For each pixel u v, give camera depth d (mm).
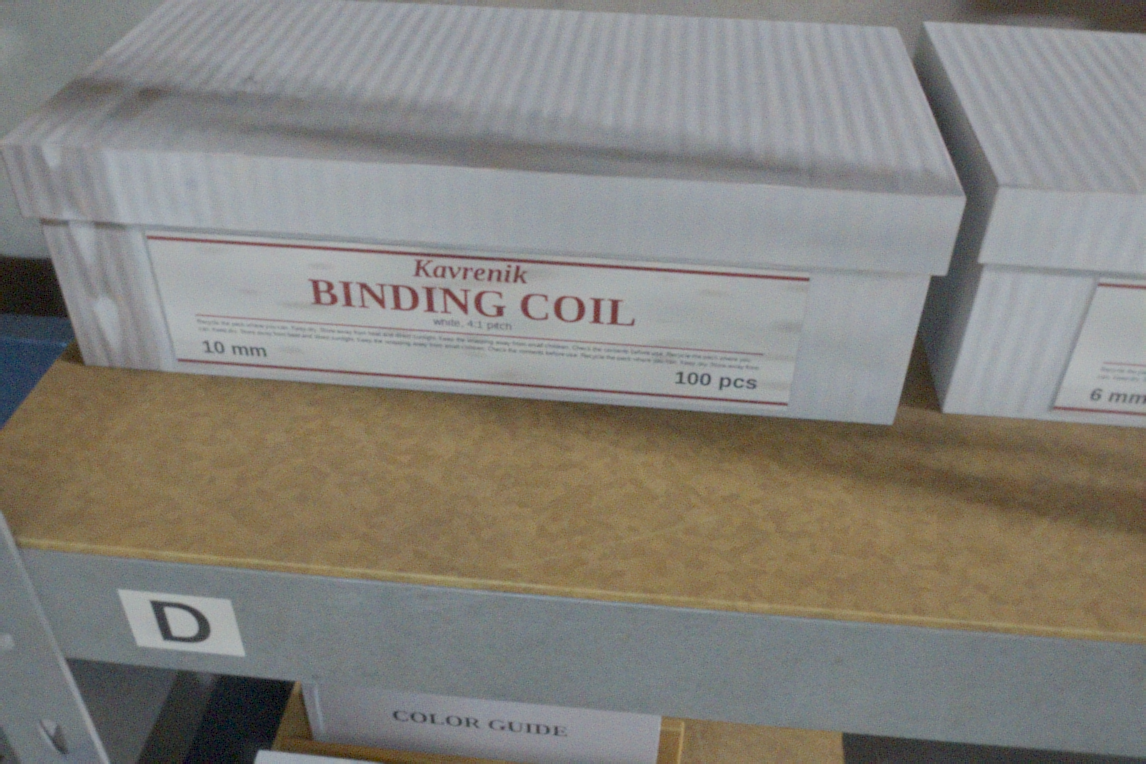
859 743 761
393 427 409
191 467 390
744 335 395
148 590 368
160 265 402
